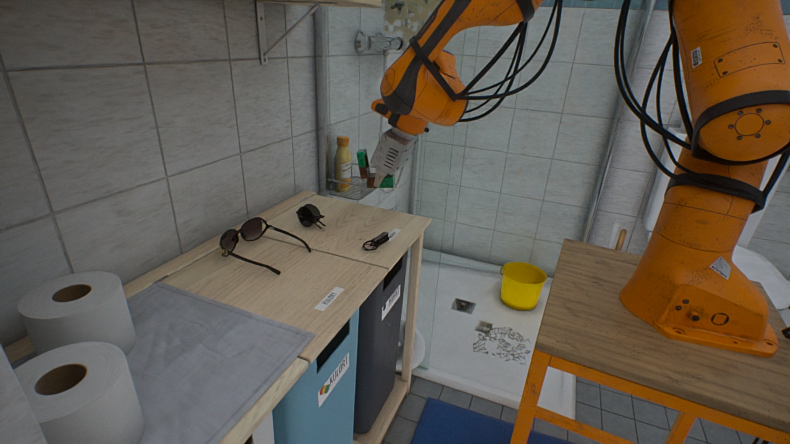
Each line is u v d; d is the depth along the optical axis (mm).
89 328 517
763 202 578
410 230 996
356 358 905
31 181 570
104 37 619
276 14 954
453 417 1271
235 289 735
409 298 1186
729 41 508
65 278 567
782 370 585
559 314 682
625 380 579
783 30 499
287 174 1124
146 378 539
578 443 1215
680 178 607
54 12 553
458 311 1764
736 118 481
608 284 776
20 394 199
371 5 871
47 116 571
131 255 737
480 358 1508
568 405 1317
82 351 444
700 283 621
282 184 1112
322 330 646
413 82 738
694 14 532
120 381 417
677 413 1334
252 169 988
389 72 762
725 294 614
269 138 1023
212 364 568
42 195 586
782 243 1626
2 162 535
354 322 837
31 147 562
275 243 900
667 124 1622
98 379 410
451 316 1729
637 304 688
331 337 641
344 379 859
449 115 807
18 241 570
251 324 648
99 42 614
